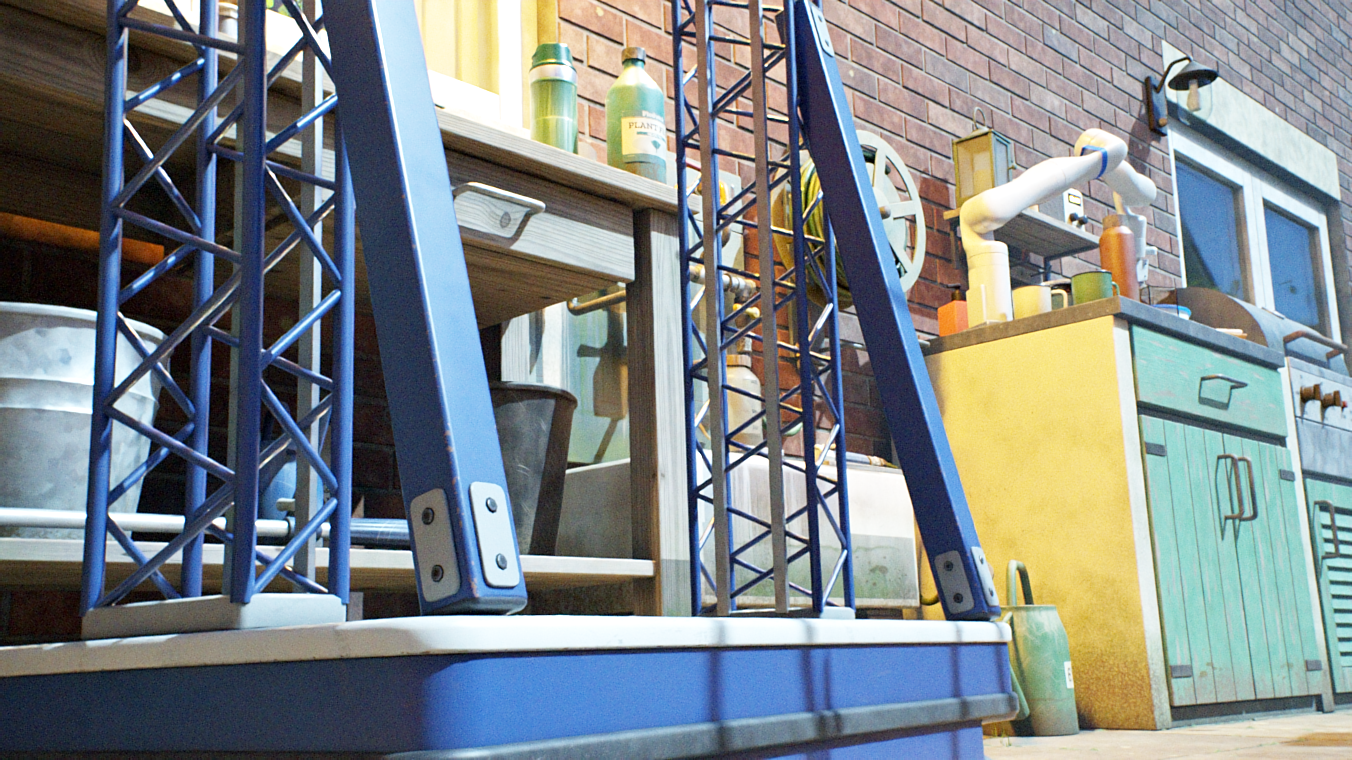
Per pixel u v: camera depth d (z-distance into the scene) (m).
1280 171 5.463
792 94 1.052
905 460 0.964
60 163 1.682
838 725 0.708
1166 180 4.577
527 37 2.576
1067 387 2.806
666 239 1.899
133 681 0.580
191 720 0.552
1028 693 2.477
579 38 2.594
